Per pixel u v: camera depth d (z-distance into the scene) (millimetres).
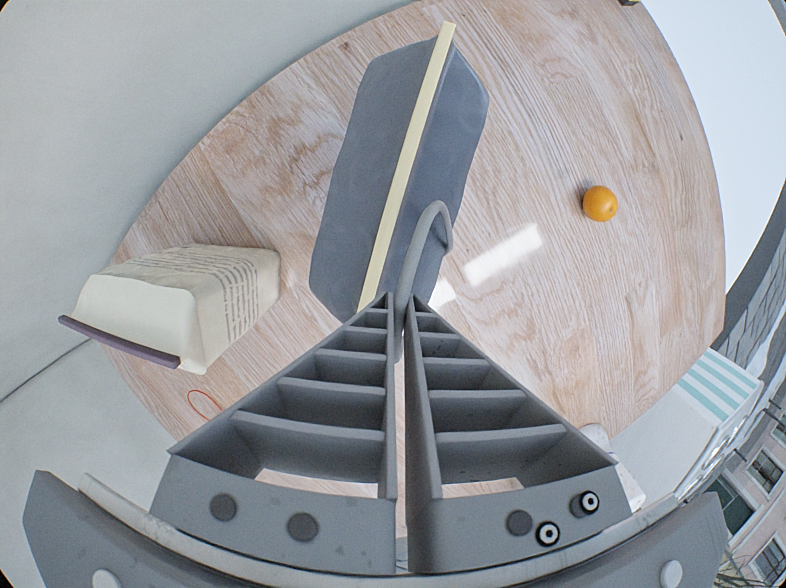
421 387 56
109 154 358
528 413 56
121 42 164
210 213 423
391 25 332
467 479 58
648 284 491
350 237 181
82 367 842
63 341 676
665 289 497
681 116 356
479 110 170
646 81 339
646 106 361
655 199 428
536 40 335
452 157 172
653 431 1016
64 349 721
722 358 888
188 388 540
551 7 302
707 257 473
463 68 146
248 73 508
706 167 392
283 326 493
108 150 346
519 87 371
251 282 336
